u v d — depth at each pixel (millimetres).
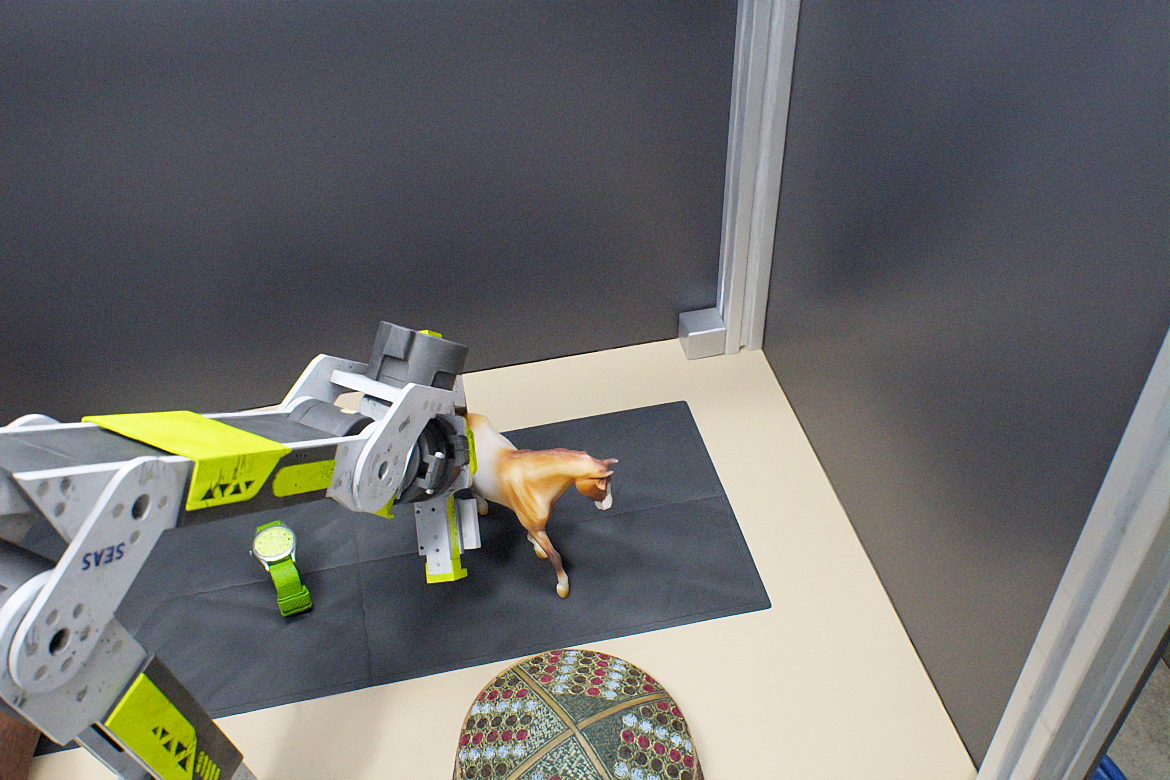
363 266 1058
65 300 1013
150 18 865
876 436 929
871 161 850
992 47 662
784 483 1055
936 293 783
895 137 804
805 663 917
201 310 1052
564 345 1179
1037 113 629
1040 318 661
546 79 971
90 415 1105
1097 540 570
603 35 955
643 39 966
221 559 1006
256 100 927
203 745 605
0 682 461
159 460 505
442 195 1026
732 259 1101
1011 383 705
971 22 680
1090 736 659
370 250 1048
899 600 940
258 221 1002
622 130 1021
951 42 707
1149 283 560
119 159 935
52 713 495
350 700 903
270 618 960
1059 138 613
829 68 897
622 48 967
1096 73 573
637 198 1074
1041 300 656
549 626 947
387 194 1012
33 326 1024
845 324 954
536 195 1047
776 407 1127
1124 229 572
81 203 954
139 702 541
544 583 979
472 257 1078
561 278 1119
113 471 486
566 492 1053
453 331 1134
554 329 1161
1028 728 692
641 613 954
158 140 931
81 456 498
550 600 966
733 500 1042
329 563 1000
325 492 646
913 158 783
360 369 771
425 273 1079
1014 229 672
